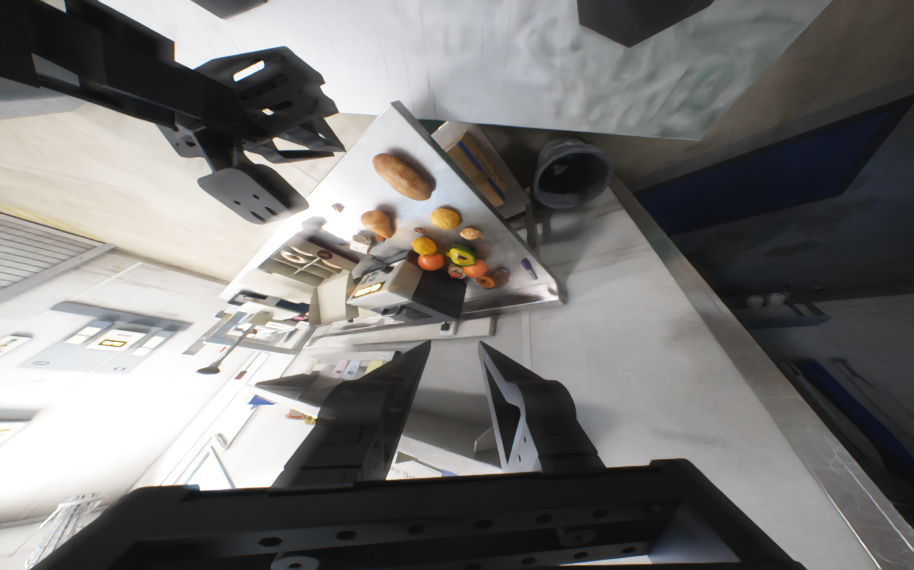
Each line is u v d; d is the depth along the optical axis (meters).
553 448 0.063
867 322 1.748
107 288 2.371
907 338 1.605
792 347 1.877
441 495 0.050
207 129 0.136
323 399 0.892
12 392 1.860
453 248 0.606
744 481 0.357
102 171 1.467
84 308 2.221
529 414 0.073
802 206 1.218
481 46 0.318
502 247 0.626
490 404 0.111
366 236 0.639
